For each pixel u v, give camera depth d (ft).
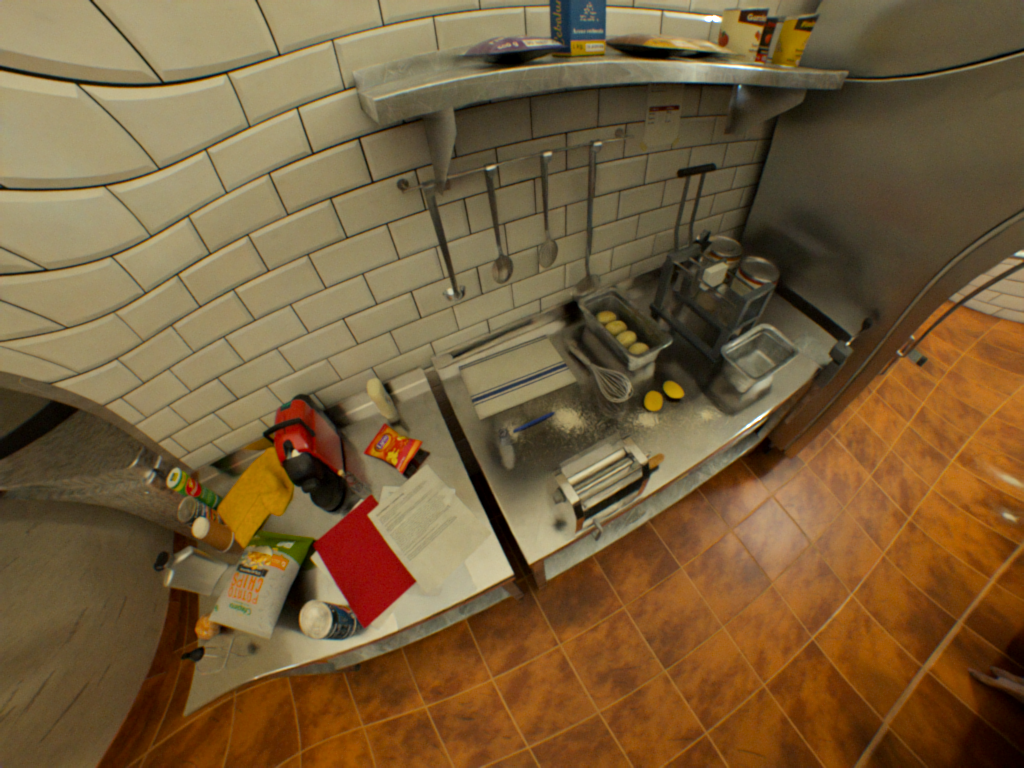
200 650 1.820
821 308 3.811
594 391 3.467
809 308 3.979
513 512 2.772
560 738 3.500
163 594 4.358
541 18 1.899
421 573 2.538
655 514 4.729
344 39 1.530
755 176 4.058
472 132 2.344
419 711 3.791
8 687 3.125
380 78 1.776
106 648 3.569
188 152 1.488
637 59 1.637
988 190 2.034
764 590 4.402
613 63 1.559
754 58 2.031
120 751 3.462
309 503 2.983
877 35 2.175
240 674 1.968
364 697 3.883
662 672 3.933
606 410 3.315
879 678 3.365
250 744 3.407
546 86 1.534
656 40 1.655
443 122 1.753
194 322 2.200
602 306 4.051
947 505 4.557
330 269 2.561
